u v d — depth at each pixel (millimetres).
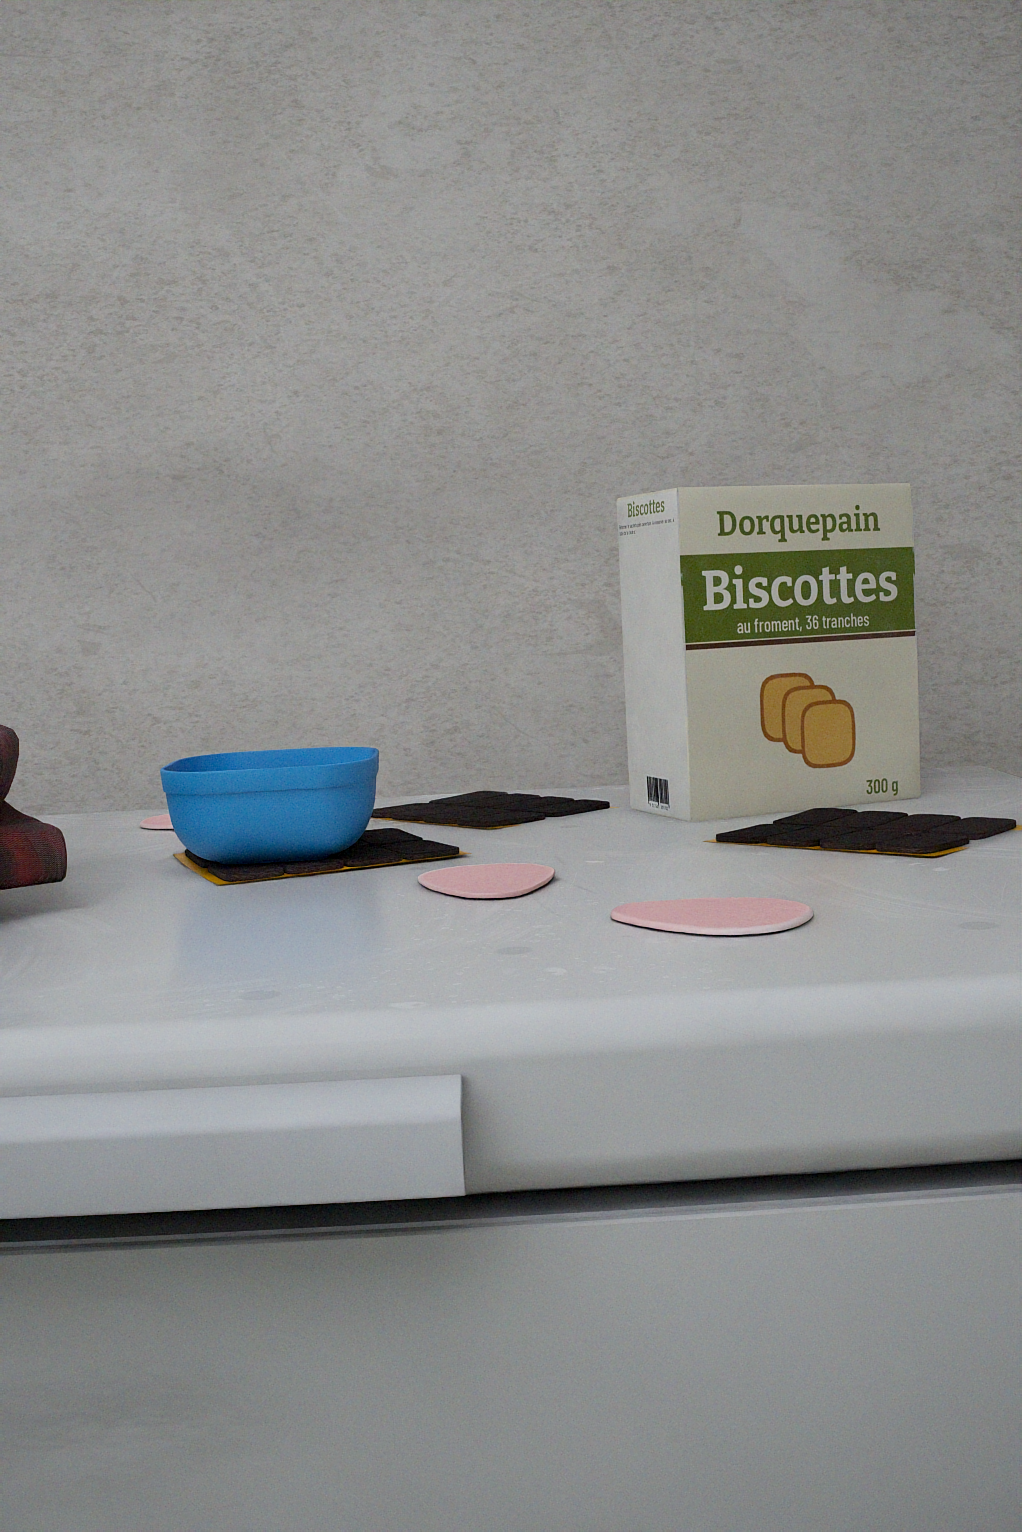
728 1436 478
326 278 1067
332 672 1093
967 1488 482
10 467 1074
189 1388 472
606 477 1085
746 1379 477
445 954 542
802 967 497
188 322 1067
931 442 1088
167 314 1067
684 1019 464
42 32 1046
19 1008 493
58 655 1087
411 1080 457
